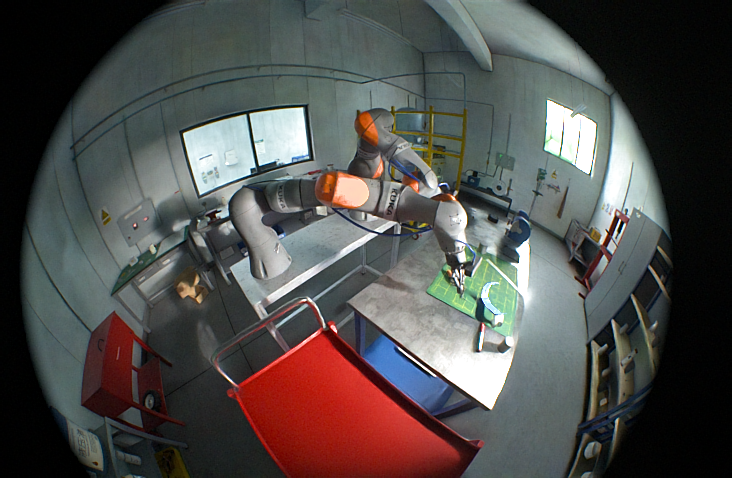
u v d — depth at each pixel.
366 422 0.445
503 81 1.611
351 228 1.212
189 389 1.070
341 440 0.405
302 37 1.183
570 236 2.287
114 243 1.091
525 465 0.374
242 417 0.980
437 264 0.912
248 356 1.391
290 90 1.793
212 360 0.448
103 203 0.767
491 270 0.842
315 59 1.600
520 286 0.731
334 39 1.425
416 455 0.341
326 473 0.321
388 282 0.838
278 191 0.612
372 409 0.476
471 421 0.848
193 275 1.920
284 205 0.637
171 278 1.984
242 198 0.635
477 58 1.360
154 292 1.815
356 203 0.548
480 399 0.403
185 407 0.929
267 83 1.524
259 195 0.687
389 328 0.658
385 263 2.231
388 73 2.449
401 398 0.493
